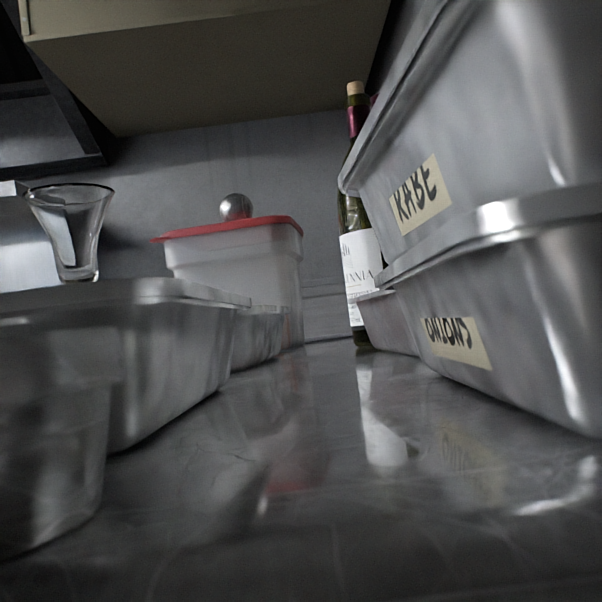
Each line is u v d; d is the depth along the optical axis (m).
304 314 1.986
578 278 0.132
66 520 0.124
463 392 0.252
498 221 0.131
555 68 0.137
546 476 0.124
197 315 0.280
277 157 2.032
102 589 0.101
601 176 0.140
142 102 1.755
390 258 0.325
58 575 0.105
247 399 0.325
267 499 0.132
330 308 1.986
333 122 2.035
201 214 2.026
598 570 0.095
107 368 0.131
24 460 0.114
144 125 1.944
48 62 1.444
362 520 0.111
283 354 0.765
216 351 0.341
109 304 0.187
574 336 0.136
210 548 0.107
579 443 0.146
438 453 0.154
